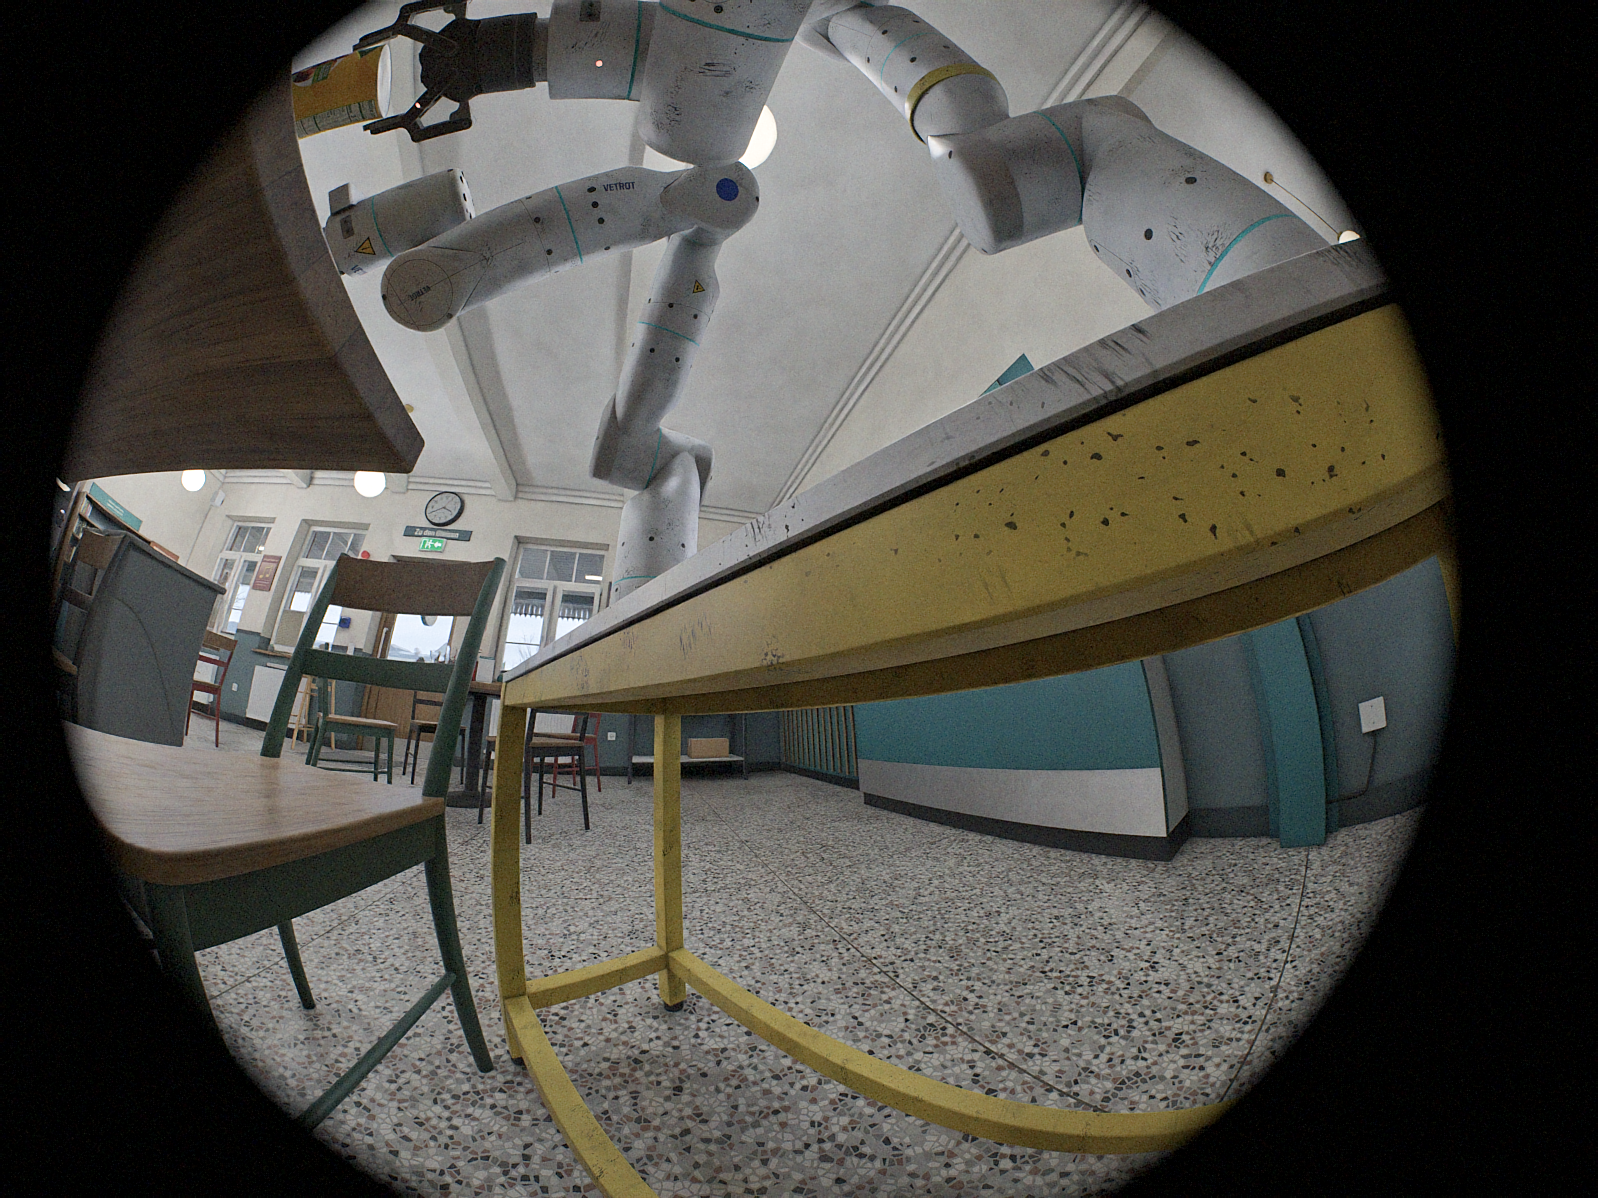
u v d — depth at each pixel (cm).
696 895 97.0
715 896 96.6
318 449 14.6
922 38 14.3
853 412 310.6
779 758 403.4
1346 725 29.9
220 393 8.4
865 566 8.8
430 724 214.9
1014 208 19.7
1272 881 28.7
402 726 302.6
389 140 73.9
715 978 43.1
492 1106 17.9
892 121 115.9
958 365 189.3
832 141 130.2
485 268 29.1
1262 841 43.1
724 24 9.2
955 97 16.5
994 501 6.7
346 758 218.1
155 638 36.8
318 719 128.0
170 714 39.8
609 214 30.8
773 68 13.3
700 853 135.8
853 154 136.2
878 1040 36.7
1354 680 29.9
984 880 87.5
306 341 8.8
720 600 12.9
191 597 52.4
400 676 43.2
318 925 37.7
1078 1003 31.4
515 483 405.6
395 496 358.9
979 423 7.1
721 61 11.9
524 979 34.2
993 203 19.8
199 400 7.8
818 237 185.7
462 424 284.5
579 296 213.2
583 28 10.0
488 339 230.5
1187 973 24.3
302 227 5.4
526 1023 27.6
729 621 12.2
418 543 353.2
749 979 56.4
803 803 225.4
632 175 29.1
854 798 228.8
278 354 8.6
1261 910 24.5
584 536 425.1
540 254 31.1
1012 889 77.9
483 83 11.7
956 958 54.8
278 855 11.9
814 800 232.4
